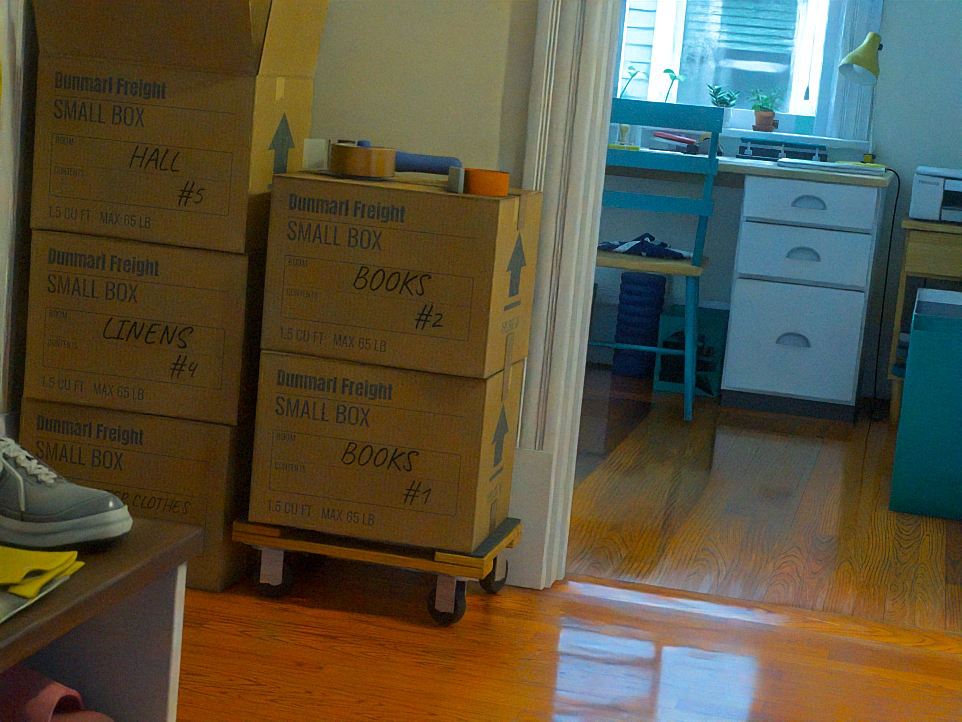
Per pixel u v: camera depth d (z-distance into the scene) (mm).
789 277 5601
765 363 5652
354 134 3556
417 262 3169
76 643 2021
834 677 3199
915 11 5991
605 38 3426
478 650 3167
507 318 3268
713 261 6250
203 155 3253
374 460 3236
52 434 3397
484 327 3152
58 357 3365
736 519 4287
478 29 3473
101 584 1774
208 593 3351
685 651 3266
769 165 5693
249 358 3333
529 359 3514
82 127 3299
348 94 3549
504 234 3168
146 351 3328
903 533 4301
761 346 5649
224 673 2939
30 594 1694
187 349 3311
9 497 1880
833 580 3832
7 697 1924
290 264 3230
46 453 3405
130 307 3322
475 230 3134
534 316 3501
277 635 3149
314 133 3575
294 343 3247
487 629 3288
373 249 3186
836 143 6035
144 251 3302
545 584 3584
